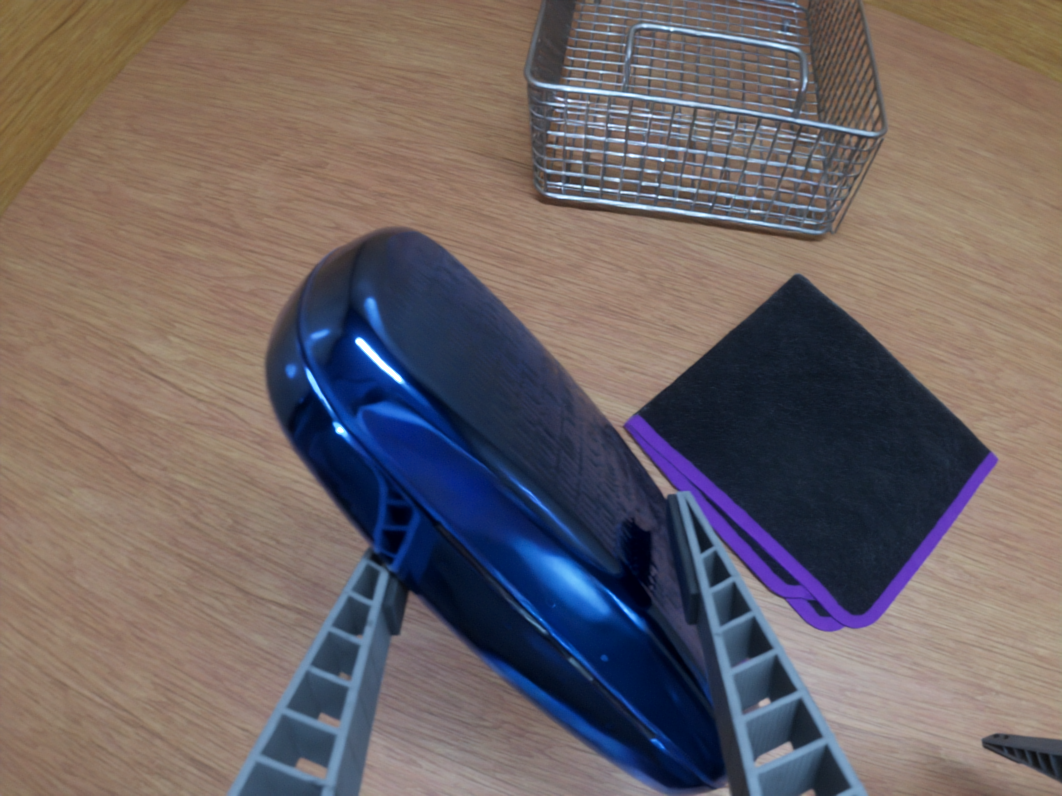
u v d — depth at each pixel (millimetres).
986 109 601
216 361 483
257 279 512
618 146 565
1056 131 594
